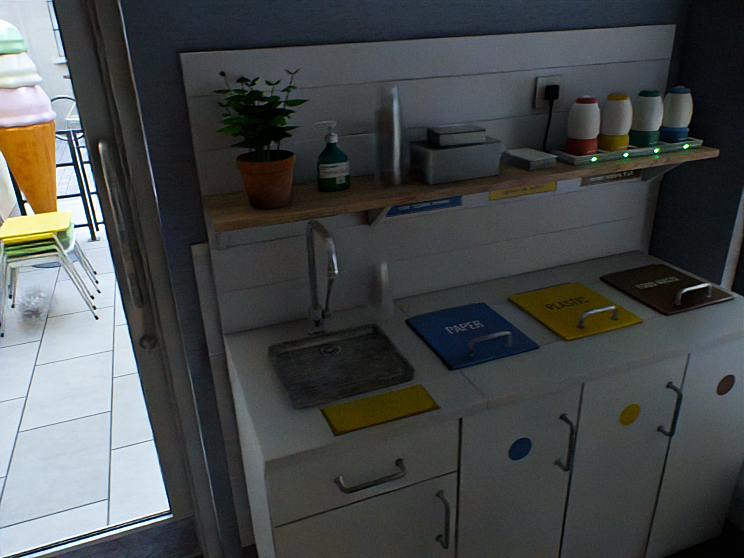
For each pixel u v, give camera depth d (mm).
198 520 1945
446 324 1596
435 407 1280
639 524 1731
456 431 1319
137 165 1454
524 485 1475
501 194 1760
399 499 1337
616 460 1573
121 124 1407
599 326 1556
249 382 1399
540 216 1843
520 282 1844
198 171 1425
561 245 1918
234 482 1851
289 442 1198
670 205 1996
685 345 1478
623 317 1595
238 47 1388
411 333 1581
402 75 1515
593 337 1527
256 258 1562
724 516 1891
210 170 1434
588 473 1551
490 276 1862
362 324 1636
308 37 1435
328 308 1590
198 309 1598
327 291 1570
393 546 1389
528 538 1565
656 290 1735
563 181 1823
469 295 1775
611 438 1529
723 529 2020
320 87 1453
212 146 1415
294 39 1425
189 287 1566
